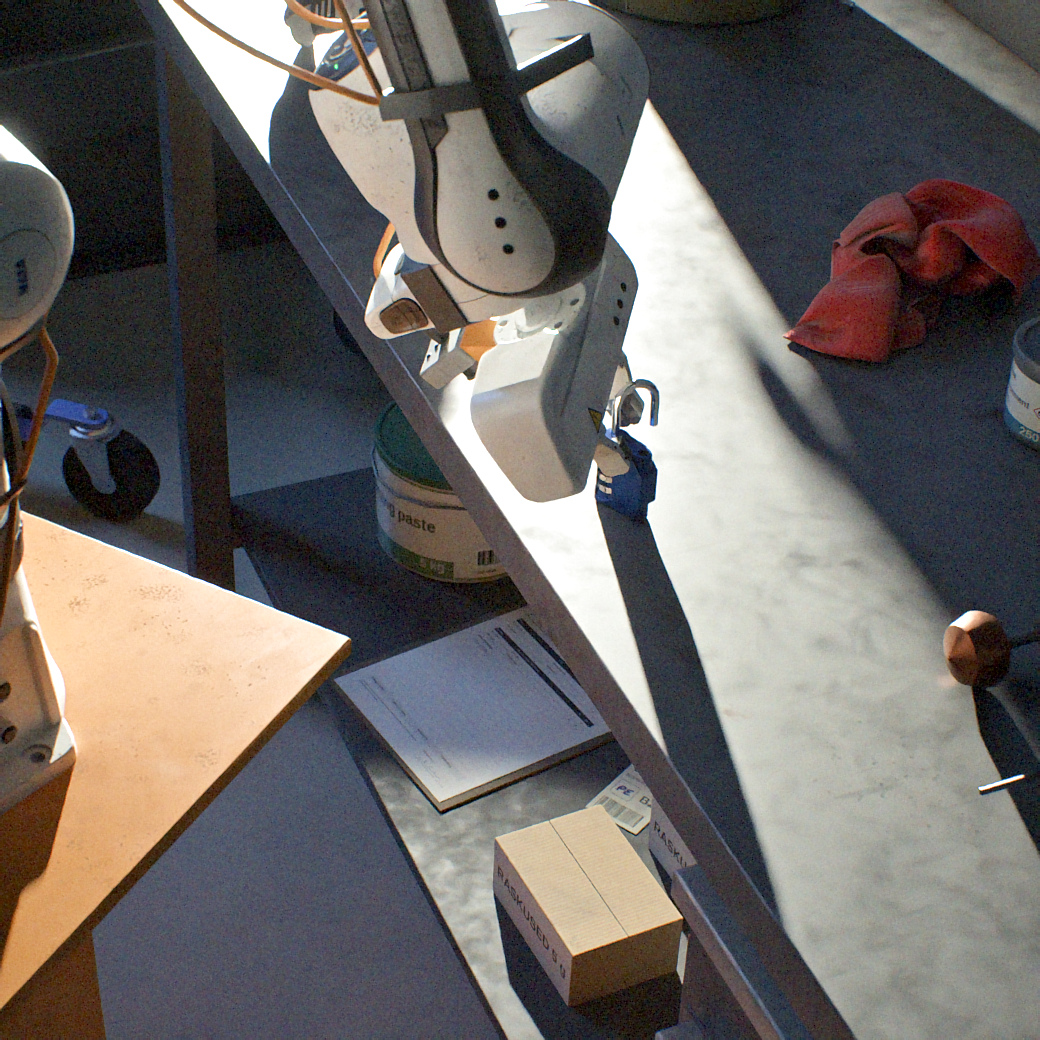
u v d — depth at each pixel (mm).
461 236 1173
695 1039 1441
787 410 1557
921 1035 1124
